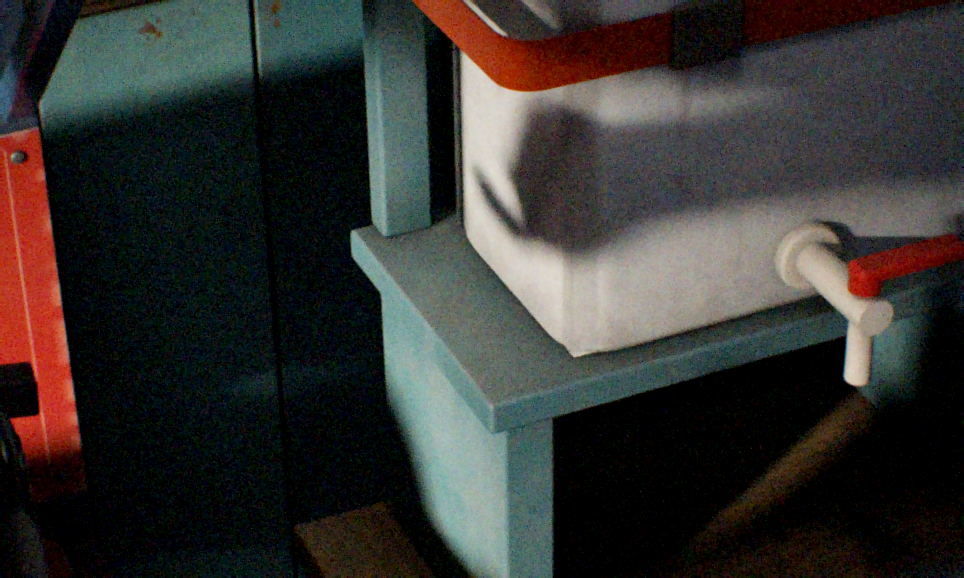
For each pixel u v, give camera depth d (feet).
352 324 5.364
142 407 5.236
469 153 4.481
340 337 5.368
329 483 5.565
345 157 5.134
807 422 5.277
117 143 4.881
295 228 5.171
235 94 4.942
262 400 5.364
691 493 5.066
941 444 5.069
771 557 4.876
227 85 4.923
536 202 4.226
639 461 5.167
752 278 4.335
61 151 4.835
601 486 5.094
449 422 4.539
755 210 4.257
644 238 4.181
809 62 4.140
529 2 4.037
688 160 4.136
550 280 4.257
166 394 5.246
